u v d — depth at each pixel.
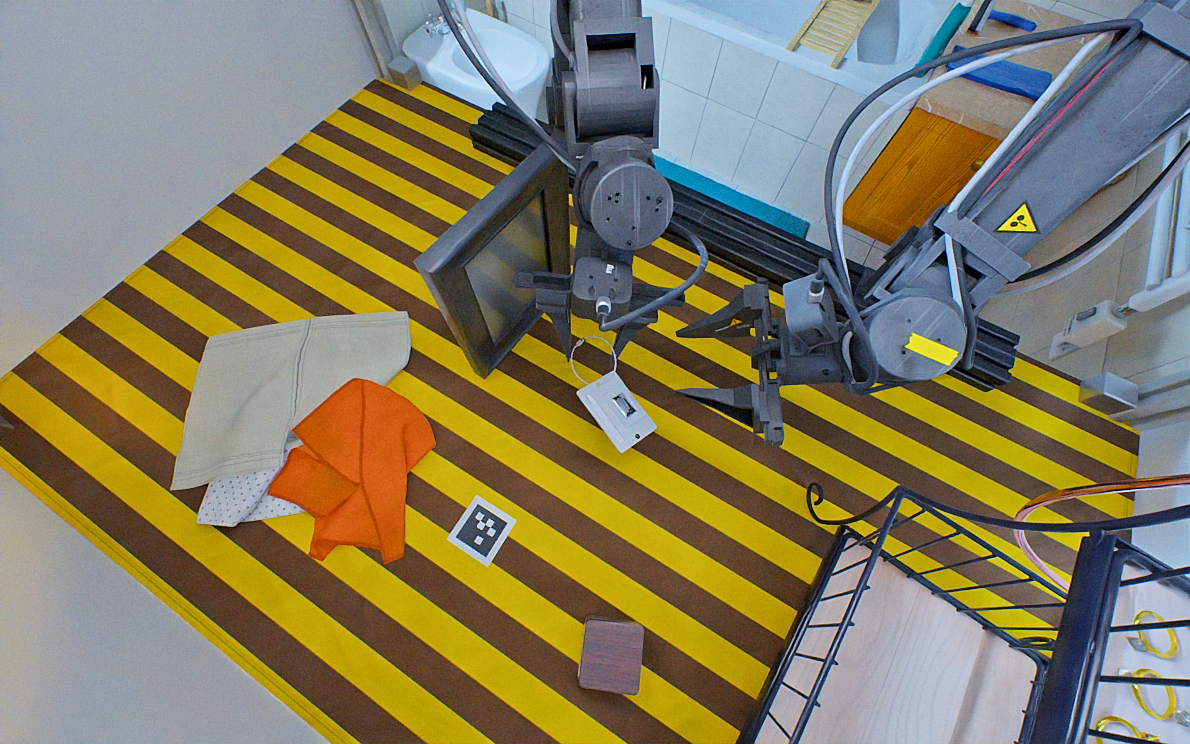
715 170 1.974
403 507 0.526
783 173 1.809
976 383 0.611
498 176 0.753
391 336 0.621
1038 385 0.625
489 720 0.456
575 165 0.362
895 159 1.547
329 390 0.579
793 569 0.521
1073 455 0.586
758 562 0.523
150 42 0.557
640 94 0.343
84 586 0.439
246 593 0.495
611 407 0.486
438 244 0.394
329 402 0.559
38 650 0.345
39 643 0.351
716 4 2.032
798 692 0.368
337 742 0.445
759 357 0.441
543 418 0.585
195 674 0.421
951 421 0.600
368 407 0.570
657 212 0.335
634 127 0.365
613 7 0.332
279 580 0.501
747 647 0.488
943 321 0.328
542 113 2.120
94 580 0.456
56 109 0.516
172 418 0.572
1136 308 0.888
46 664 0.338
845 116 1.523
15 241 0.538
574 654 0.481
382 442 0.549
